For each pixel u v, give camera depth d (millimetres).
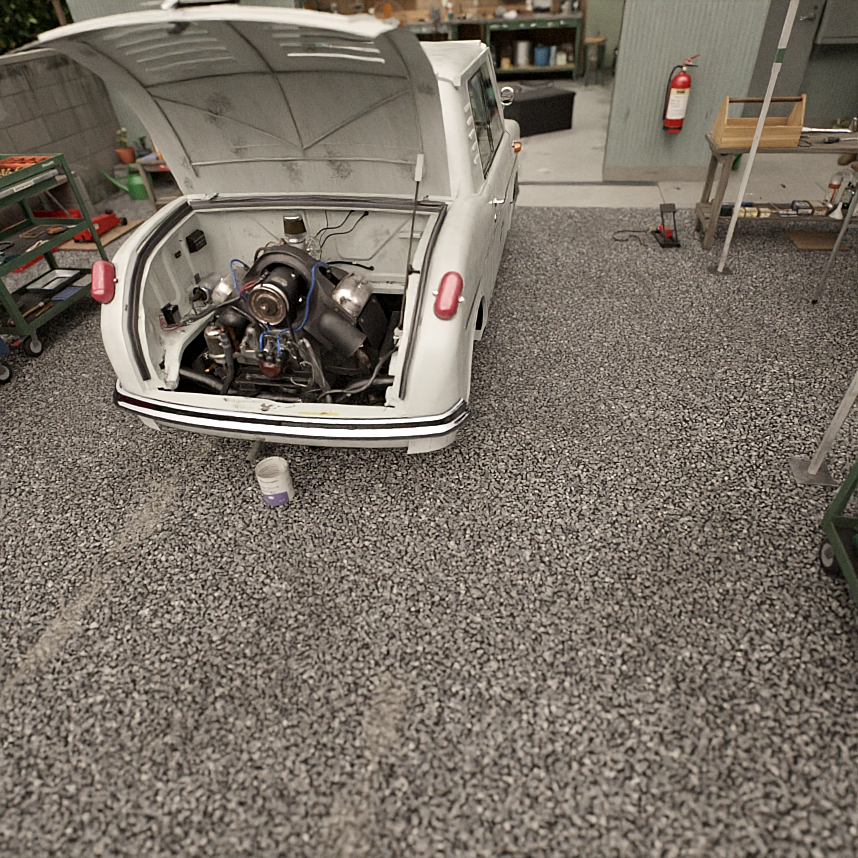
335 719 1508
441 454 2311
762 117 2912
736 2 4043
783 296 3185
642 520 1981
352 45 1573
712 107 4470
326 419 1848
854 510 1963
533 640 1659
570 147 5891
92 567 1950
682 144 4667
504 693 1537
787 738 1415
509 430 2396
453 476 2200
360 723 1502
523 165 5465
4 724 1543
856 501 1991
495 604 1754
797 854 1232
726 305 3139
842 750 1386
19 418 2664
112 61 1687
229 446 2420
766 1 4004
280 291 1843
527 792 1353
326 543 1984
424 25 8866
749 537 1903
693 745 1411
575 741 1432
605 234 4021
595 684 1543
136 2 4780
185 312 2218
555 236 4037
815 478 2079
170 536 2040
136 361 1967
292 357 2007
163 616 1789
